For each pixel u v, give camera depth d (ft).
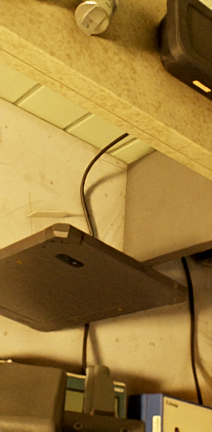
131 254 2.568
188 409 2.193
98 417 0.650
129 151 2.864
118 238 2.651
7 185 2.329
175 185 2.541
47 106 2.578
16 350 2.024
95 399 0.723
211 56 1.534
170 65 1.512
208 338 2.782
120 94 1.356
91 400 0.726
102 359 2.273
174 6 1.515
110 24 1.465
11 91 2.500
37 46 1.219
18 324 2.076
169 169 2.630
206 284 2.963
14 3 1.229
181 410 2.166
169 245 2.389
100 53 1.374
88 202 2.618
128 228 2.676
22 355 2.031
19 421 0.522
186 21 1.508
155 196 2.622
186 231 2.345
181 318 2.710
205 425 2.218
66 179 2.585
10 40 1.199
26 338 2.074
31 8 1.263
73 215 2.515
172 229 2.421
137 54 1.492
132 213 2.705
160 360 2.492
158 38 1.611
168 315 2.656
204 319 2.825
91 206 2.620
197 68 1.452
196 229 2.302
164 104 1.475
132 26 1.539
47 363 2.088
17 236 2.250
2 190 2.300
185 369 2.576
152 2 1.684
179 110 1.515
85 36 1.362
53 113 2.623
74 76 1.287
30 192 2.399
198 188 2.407
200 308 2.842
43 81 1.313
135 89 1.411
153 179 2.695
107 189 2.751
